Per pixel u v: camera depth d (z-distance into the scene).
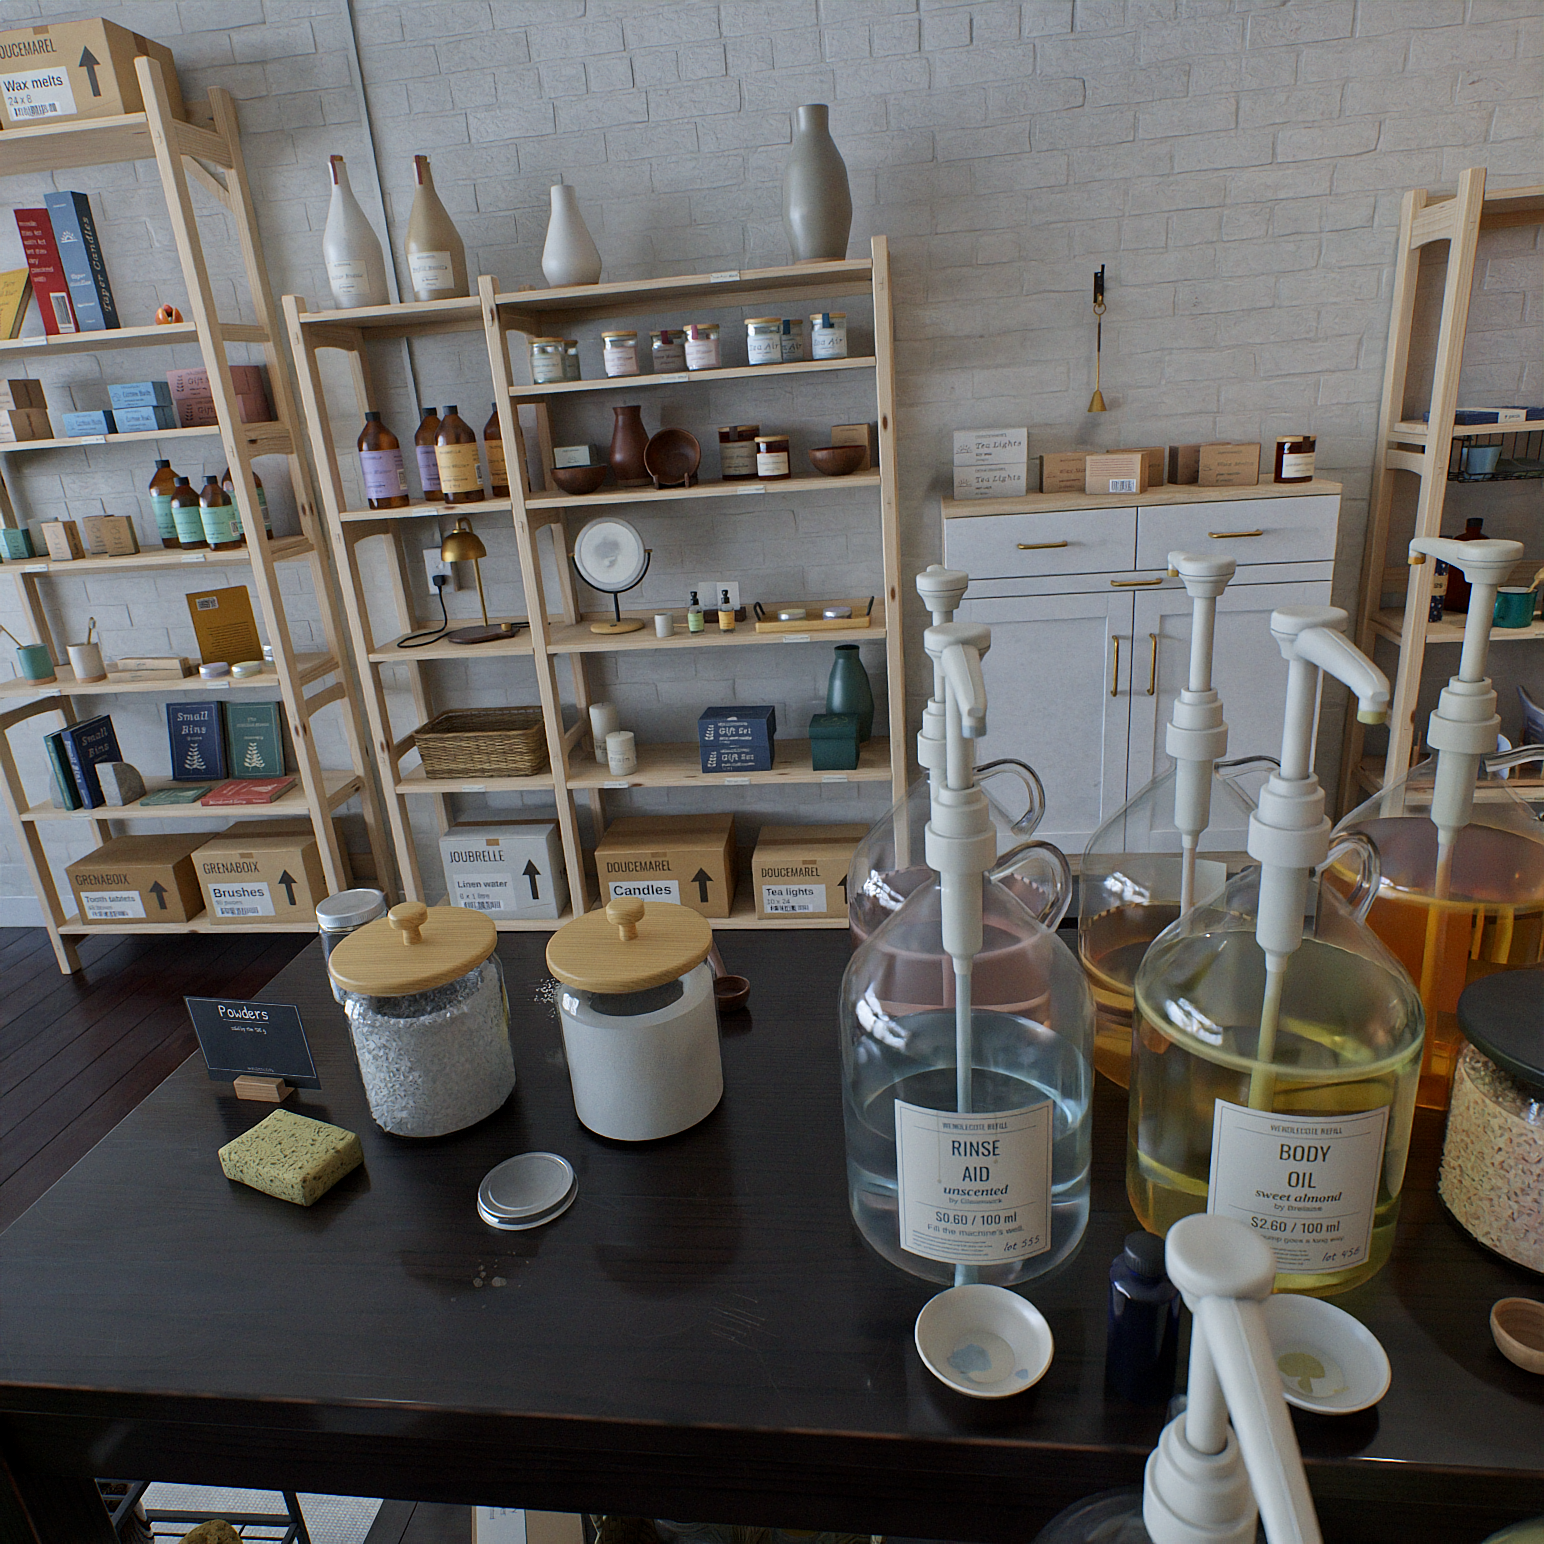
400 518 2.879
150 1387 0.677
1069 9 2.307
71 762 2.940
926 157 2.436
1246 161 2.361
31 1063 2.718
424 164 2.395
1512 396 2.453
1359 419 2.508
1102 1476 0.598
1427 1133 0.804
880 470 2.386
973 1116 0.635
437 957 0.857
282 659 2.724
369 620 2.991
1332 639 0.555
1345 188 2.355
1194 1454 0.429
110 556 2.746
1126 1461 0.592
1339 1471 0.575
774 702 2.925
